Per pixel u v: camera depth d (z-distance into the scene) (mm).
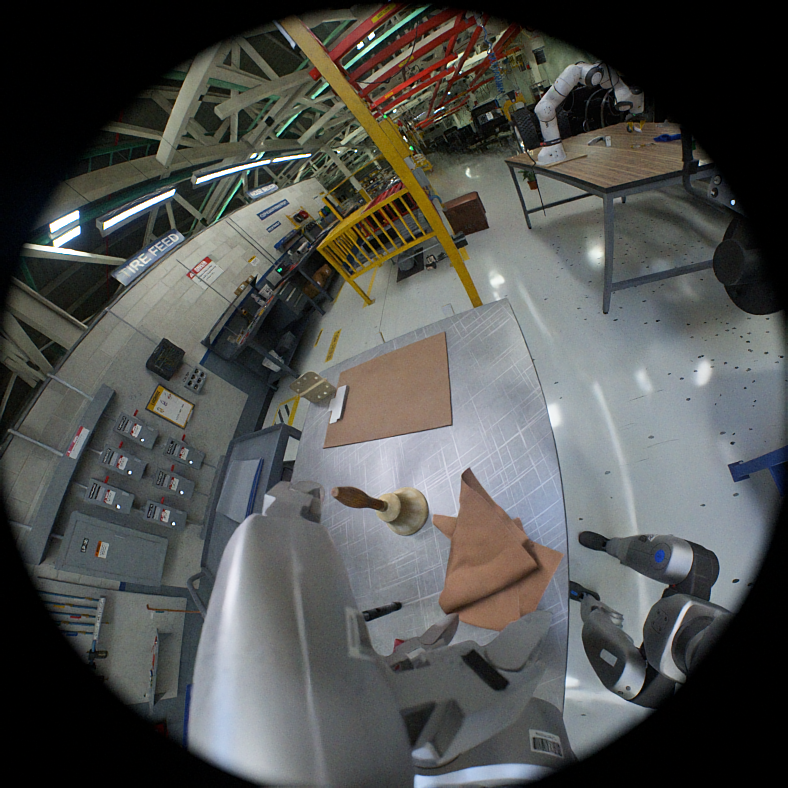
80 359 1093
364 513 399
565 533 214
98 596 763
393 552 331
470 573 237
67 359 979
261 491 726
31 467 621
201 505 1995
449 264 2322
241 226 3019
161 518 1497
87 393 1146
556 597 179
